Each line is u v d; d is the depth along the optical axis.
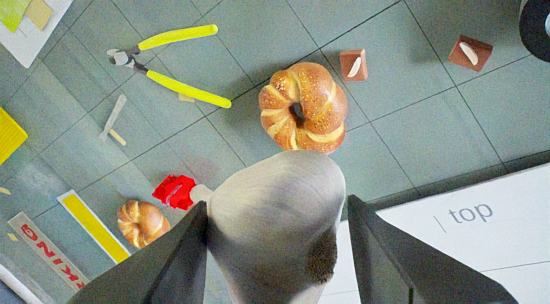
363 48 0.461
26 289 1.369
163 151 0.695
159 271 0.120
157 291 0.113
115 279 0.117
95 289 0.112
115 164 0.770
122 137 0.718
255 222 0.147
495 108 0.440
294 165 0.154
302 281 0.160
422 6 0.414
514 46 0.401
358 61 0.442
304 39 0.483
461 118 0.461
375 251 0.136
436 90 0.455
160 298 0.115
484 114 0.449
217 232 0.159
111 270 0.122
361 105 0.501
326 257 0.162
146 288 0.112
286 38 0.492
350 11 0.445
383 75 0.469
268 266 0.157
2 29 0.664
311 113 0.480
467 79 0.435
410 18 0.424
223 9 0.504
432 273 0.113
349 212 0.172
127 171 0.767
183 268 0.137
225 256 0.159
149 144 0.699
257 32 0.503
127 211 0.770
